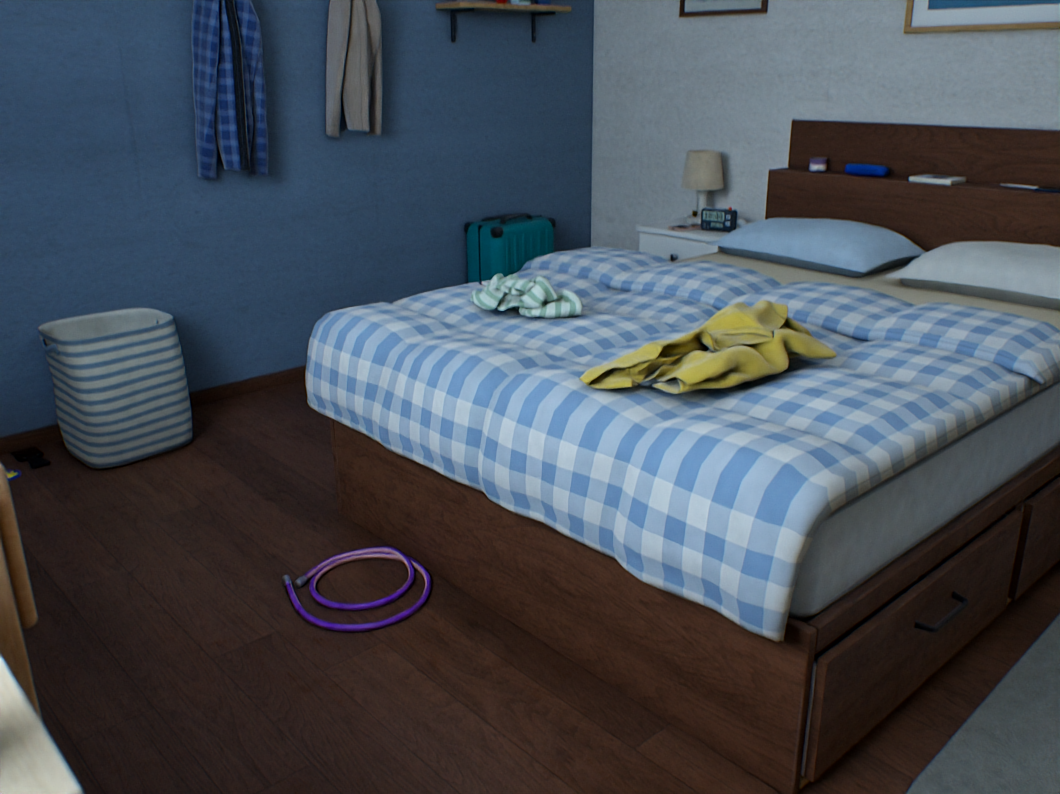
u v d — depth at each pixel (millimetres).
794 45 3527
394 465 2285
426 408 1986
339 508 2566
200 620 2080
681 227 3694
